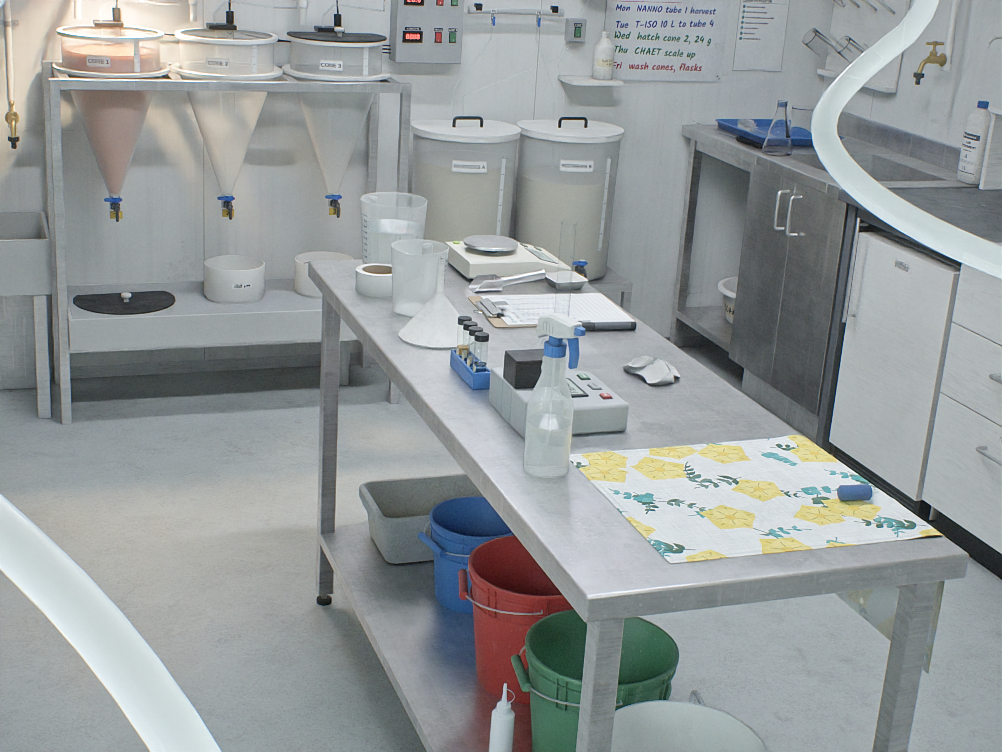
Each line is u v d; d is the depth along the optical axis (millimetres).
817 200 4727
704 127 5497
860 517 2197
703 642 3601
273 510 4173
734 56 5533
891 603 2318
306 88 4592
